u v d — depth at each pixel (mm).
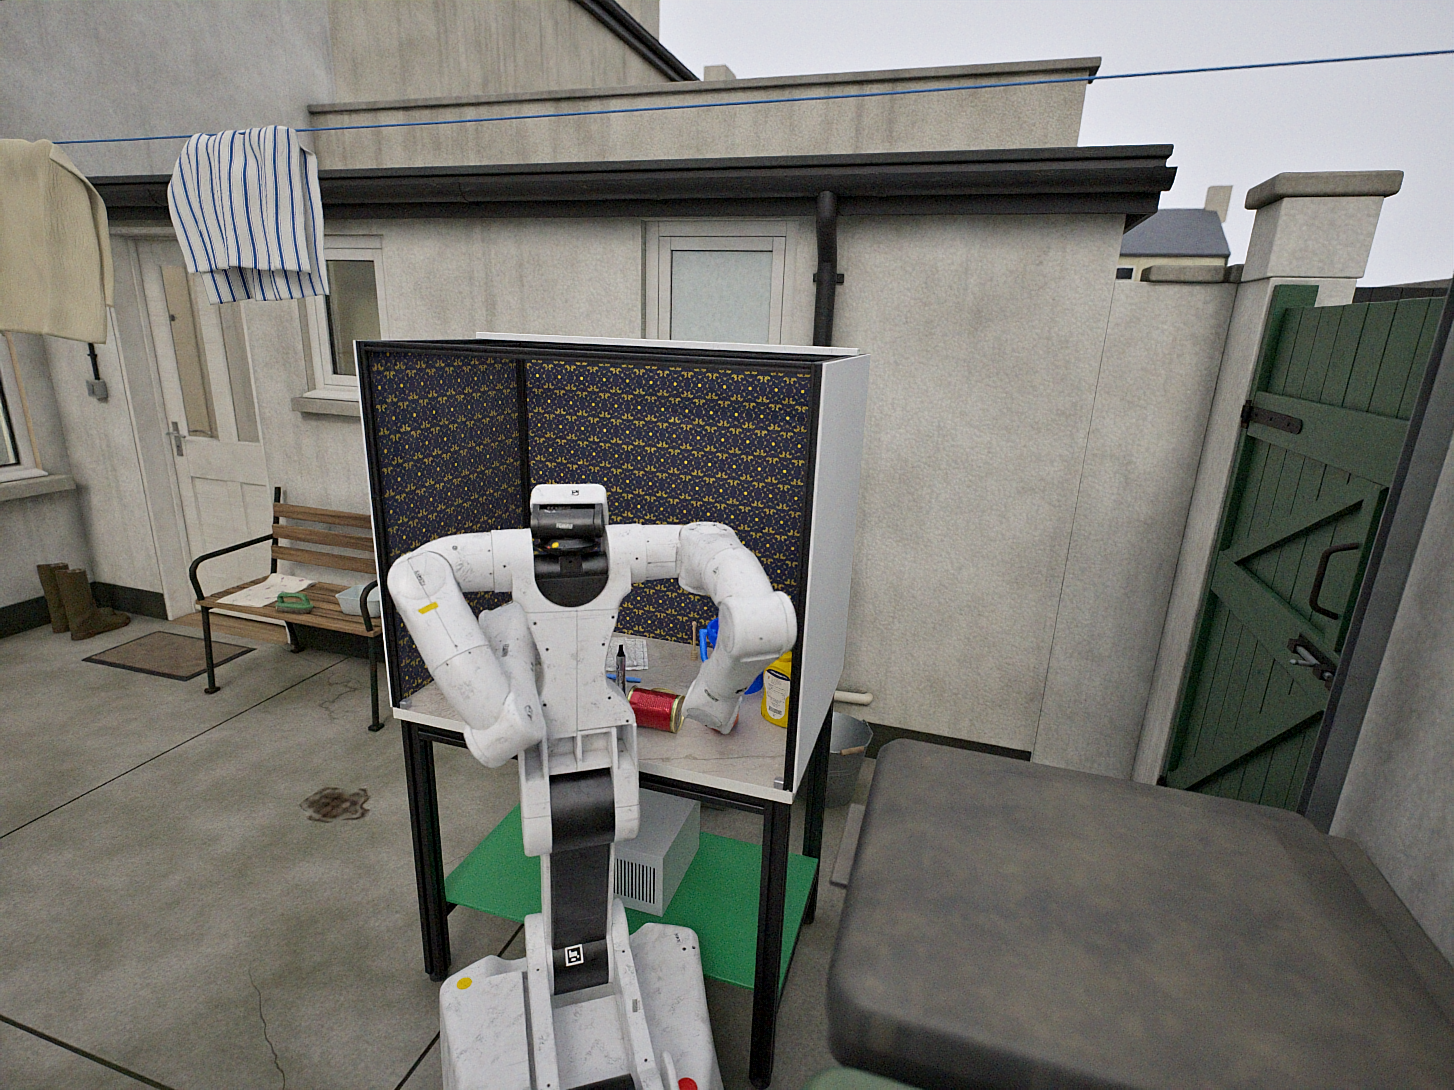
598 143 4743
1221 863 1001
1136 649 2678
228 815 2619
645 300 2939
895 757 1241
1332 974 831
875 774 1223
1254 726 1840
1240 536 2140
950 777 1173
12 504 3894
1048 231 2423
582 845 1318
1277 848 1035
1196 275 2317
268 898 2257
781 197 2578
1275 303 2033
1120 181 2186
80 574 3879
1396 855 1220
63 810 2615
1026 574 2726
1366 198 1951
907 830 1052
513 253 3007
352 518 3492
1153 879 967
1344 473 1609
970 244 2502
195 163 1684
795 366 1274
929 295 2581
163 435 4031
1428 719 1184
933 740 3000
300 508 3573
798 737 1459
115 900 2230
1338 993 807
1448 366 1110
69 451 4101
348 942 2110
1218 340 2360
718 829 2636
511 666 1232
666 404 1996
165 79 4356
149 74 4272
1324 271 2016
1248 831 1069
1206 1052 742
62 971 1988
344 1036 1837
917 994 800
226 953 2061
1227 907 924
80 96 3966
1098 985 806
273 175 1630
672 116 4564
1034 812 1094
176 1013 1881
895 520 2820
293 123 5177
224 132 1656
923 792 1135
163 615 4212
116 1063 1753
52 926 2130
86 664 3670
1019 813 1091
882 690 3015
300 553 3590
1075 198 2318
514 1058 1395
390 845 2500
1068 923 890
